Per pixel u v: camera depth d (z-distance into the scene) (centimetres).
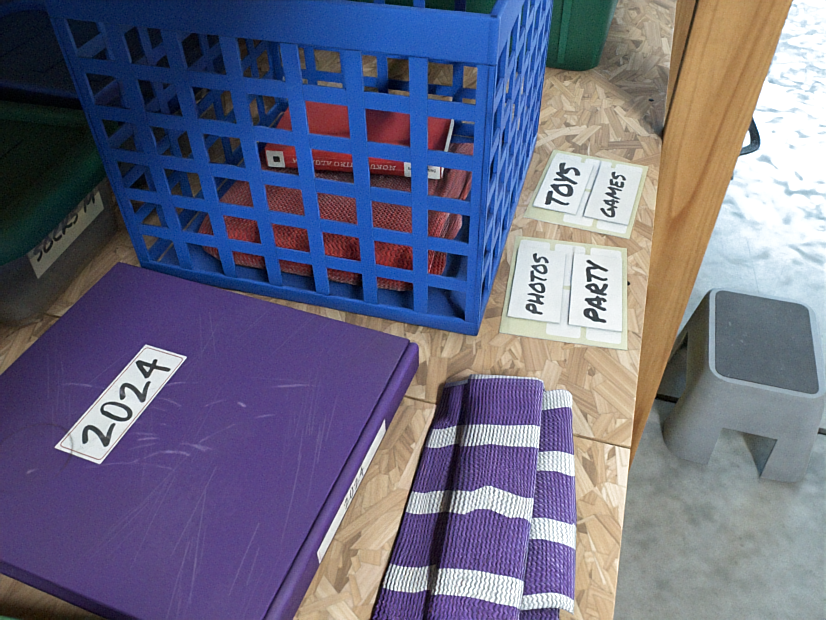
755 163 233.0
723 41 76.0
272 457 50.3
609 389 58.1
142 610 42.6
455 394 55.8
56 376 56.1
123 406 53.8
